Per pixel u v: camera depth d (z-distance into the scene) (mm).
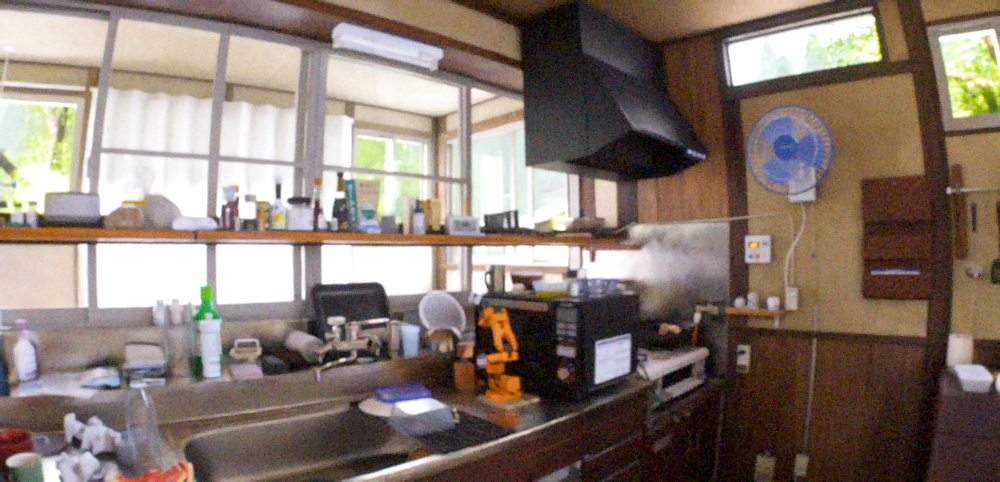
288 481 1296
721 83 2237
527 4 2106
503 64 2209
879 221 1646
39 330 1166
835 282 1832
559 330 1599
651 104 2164
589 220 2612
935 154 1480
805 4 1830
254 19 1621
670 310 2480
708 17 2104
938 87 1449
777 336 2029
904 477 1508
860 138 1734
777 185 2044
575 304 1554
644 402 1727
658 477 1824
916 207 1514
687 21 2172
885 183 1649
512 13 2201
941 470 1118
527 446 1317
